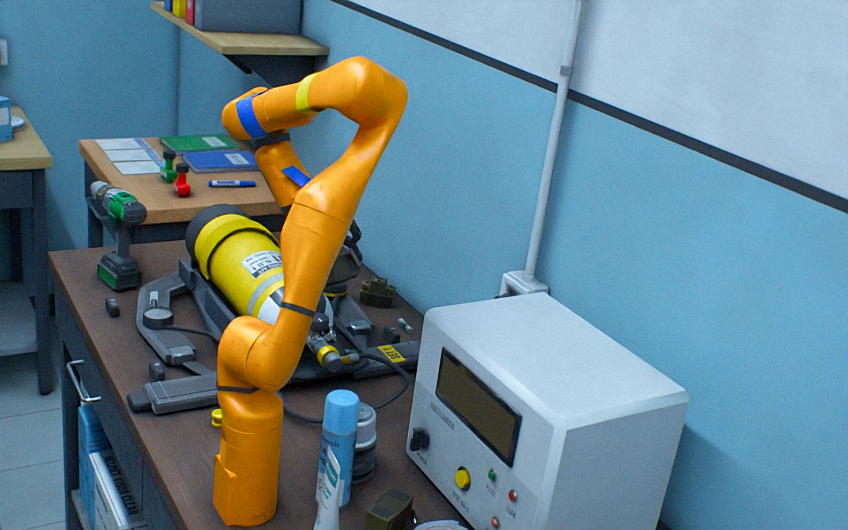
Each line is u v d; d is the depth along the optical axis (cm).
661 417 140.3
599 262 169.1
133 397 174.1
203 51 343.2
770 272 137.3
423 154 217.7
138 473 172.3
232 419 141.1
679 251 152.3
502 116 189.9
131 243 254.9
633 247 161.3
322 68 259.2
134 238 254.1
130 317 206.6
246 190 269.8
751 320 141.2
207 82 342.8
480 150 197.8
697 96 146.0
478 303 162.6
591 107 166.8
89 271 225.3
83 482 249.2
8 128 307.0
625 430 137.2
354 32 241.0
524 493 138.6
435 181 214.4
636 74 156.8
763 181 136.8
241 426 140.9
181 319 208.5
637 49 156.0
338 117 253.7
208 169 280.0
